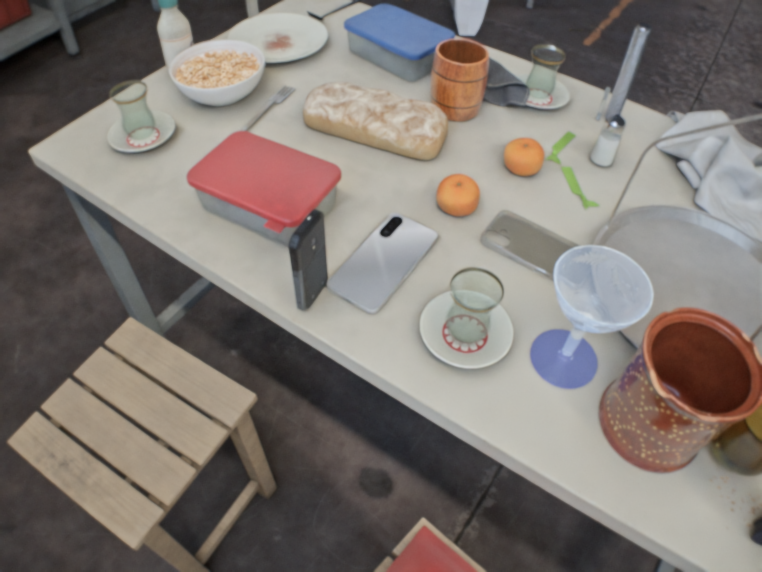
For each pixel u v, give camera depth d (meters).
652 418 0.526
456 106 0.928
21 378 1.437
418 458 1.347
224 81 0.933
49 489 1.256
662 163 0.911
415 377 0.649
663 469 0.575
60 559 1.158
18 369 1.453
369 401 1.438
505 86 1.008
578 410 0.627
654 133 0.964
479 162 0.892
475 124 0.955
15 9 2.260
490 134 0.939
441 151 0.906
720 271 0.761
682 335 0.574
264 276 0.735
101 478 0.833
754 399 0.495
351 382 1.471
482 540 1.228
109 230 1.054
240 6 2.785
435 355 0.648
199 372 0.958
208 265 0.744
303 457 1.340
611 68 2.514
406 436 1.382
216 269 0.740
